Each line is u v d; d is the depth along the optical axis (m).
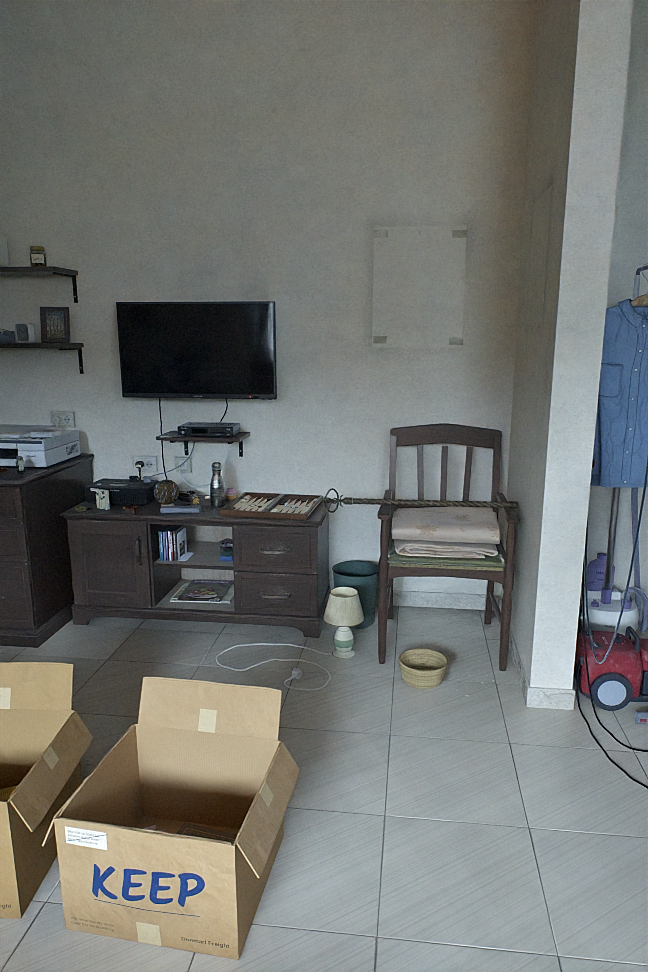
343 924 1.587
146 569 3.107
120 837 1.476
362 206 3.042
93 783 1.662
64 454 3.193
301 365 3.233
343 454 3.305
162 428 3.386
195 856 1.448
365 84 2.930
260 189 3.078
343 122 2.974
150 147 3.094
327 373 3.227
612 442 2.764
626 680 2.446
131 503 3.162
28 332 3.195
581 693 2.603
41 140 3.145
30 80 3.092
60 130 3.125
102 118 3.091
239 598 3.084
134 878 1.492
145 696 1.876
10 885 1.578
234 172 3.075
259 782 1.837
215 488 3.136
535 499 2.494
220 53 2.972
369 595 3.137
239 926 1.489
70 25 3.020
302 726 2.382
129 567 3.122
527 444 2.703
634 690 2.474
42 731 1.922
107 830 1.480
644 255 2.948
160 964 1.485
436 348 3.141
